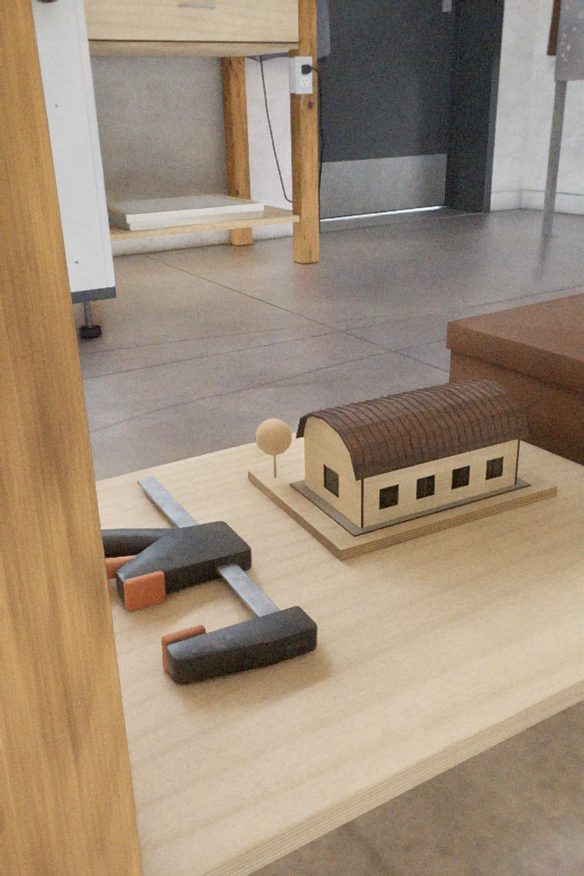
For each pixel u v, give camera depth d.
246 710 0.572
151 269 2.971
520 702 0.574
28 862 0.393
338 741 0.543
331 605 0.687
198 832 0.480
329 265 2.962
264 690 0.591
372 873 0.649
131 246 3.248
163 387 1.748
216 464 0.957
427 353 1.930
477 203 4.134
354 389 1.706
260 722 0.561
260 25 2.612
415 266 2.903
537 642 0.635
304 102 2.791
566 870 0.648
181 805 0.498
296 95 2.791
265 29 2.624
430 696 0.581
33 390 0.323
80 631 0.368
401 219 3.956
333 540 0.763
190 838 0.476
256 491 0.889
